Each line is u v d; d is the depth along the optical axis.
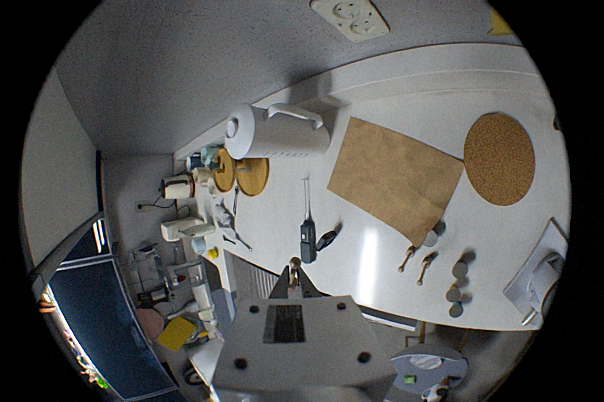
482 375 0.575
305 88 0.431
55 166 0.184
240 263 1.147
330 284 0.565
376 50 0.284
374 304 0.468
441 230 0.344
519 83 0.138
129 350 0.721
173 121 0.612
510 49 0.105
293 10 0.190
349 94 0.389
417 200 0.376
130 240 1.087
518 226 0.212
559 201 0.120
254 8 0.179
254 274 1.227
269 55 0.314
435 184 0.344
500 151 0.226
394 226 0.418
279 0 0.167
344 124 0.474
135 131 0.604
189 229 0.993
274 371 0.064
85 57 0.125
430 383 0.559
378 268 0.455
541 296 0.109
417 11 0.150
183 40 0.215
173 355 1.220
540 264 0.147
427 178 0.355
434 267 0.356
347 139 0.474
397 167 0.399
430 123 0.332
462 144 0.291
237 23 0.207
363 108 0.432
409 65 0.264
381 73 0.304
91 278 0.638
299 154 0.465
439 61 0.223
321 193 0.552
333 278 0.555
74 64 0.118
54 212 0.177
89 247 0.653
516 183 0.207
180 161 1.311
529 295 0.153
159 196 1.257
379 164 0.427
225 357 0.070
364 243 0.478
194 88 0.403
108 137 0.560
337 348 0.078
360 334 0.087
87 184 0.475
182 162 1.323
